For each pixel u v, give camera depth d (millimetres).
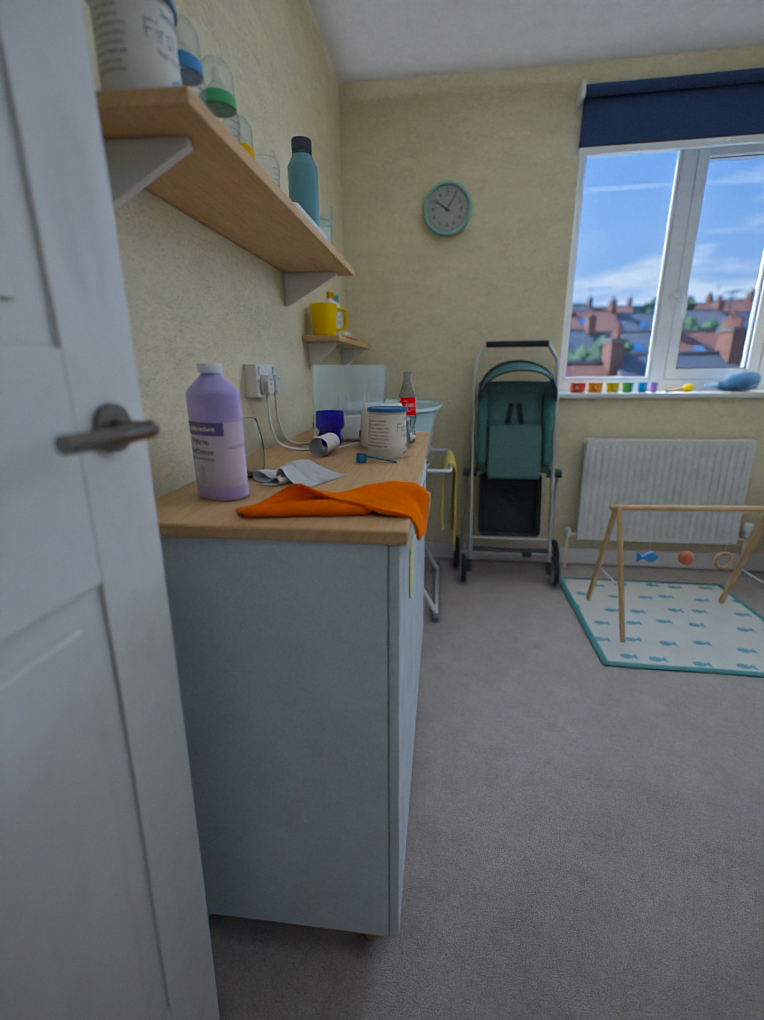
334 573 724
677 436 2539
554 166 2291
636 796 1277
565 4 1837
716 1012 864
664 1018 855
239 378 1264
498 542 2807
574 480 2661
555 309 2449
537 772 1350
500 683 1726
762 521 2014
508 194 2342
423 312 2527
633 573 2641
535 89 2224
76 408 478
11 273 413
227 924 993
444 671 1795
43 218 436
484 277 2449
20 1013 450
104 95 592
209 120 631
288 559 727
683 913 1012
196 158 729
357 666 762
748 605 2287
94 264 496
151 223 878
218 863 909
